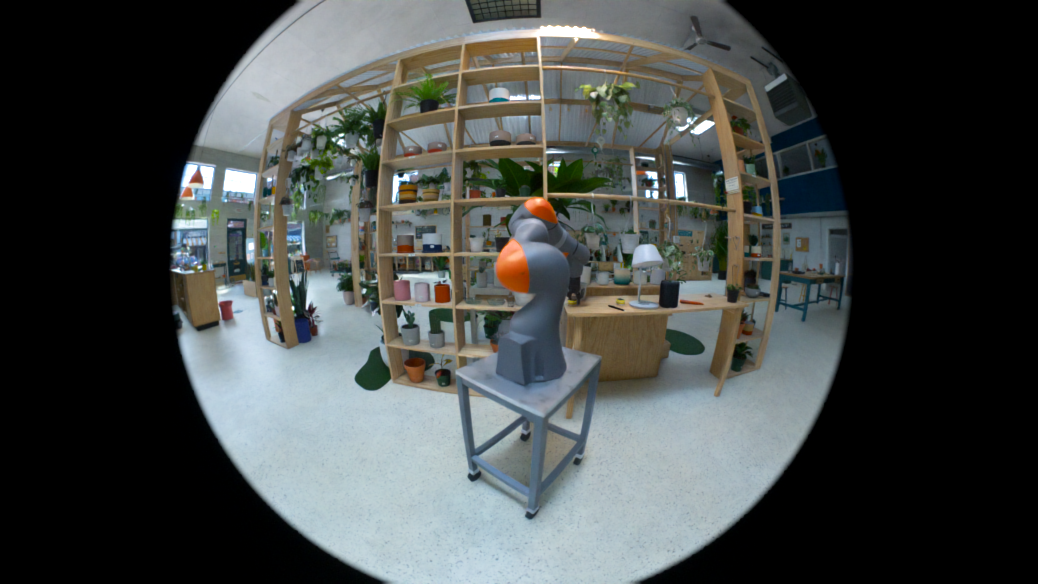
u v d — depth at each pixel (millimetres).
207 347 1170
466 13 2621
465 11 2566
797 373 987
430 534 508
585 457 986
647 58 1720
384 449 969
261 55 1632
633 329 1694
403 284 1638
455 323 1570
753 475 447
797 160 4074
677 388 1470
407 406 1413
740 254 1325
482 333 2204
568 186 2078
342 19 1954
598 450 1024
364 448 934
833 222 2641
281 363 1548
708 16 1564
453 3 2329
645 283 1702
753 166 1246
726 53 2226
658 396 1428
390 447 996
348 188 10461
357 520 469
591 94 1367
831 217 2708
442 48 1389
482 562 402
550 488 801
